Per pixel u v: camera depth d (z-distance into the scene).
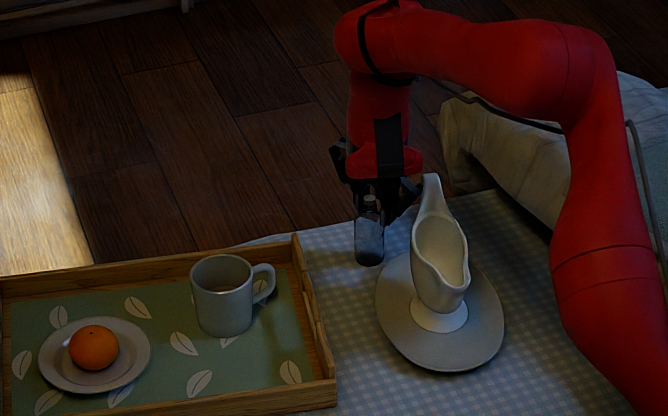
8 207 2.847
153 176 2.929
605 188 1.176
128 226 2.786
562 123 1.272
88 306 1.751
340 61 3.305
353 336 1.713
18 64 3.331
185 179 2.917
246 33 3.427
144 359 1.645
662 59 3.296
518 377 1.647
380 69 1.484
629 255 1.139
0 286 1.754
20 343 1.694
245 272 1.702
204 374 1.646
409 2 1.506
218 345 1.688
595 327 1.128
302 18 3.484
